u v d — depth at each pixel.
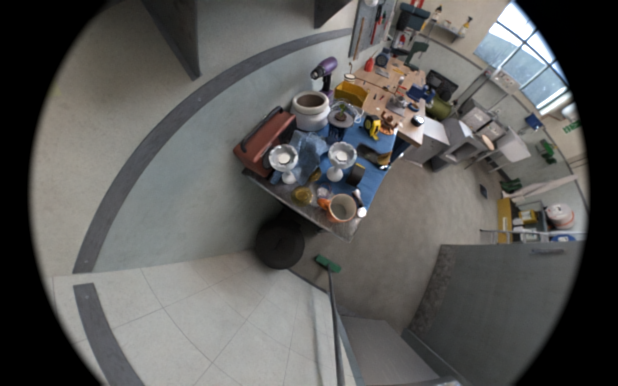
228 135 0.337
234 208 0.559
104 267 0.117
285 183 0.456
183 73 0.147
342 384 0.173
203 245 0.459
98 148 0.082
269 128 0.373
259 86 0.321
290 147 0.338
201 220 0.397
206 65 0.172
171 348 0.121
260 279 0.670
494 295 0.410
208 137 0.282
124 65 0.065
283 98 0.444
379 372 0.351
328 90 0.521
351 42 0.530
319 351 0.343
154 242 0.243
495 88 0.844
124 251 0.163
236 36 0.173
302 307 0.623
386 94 0.755
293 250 0.765
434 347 0.547
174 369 0.091
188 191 0.301
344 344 0.431
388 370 0.357
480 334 0.339
